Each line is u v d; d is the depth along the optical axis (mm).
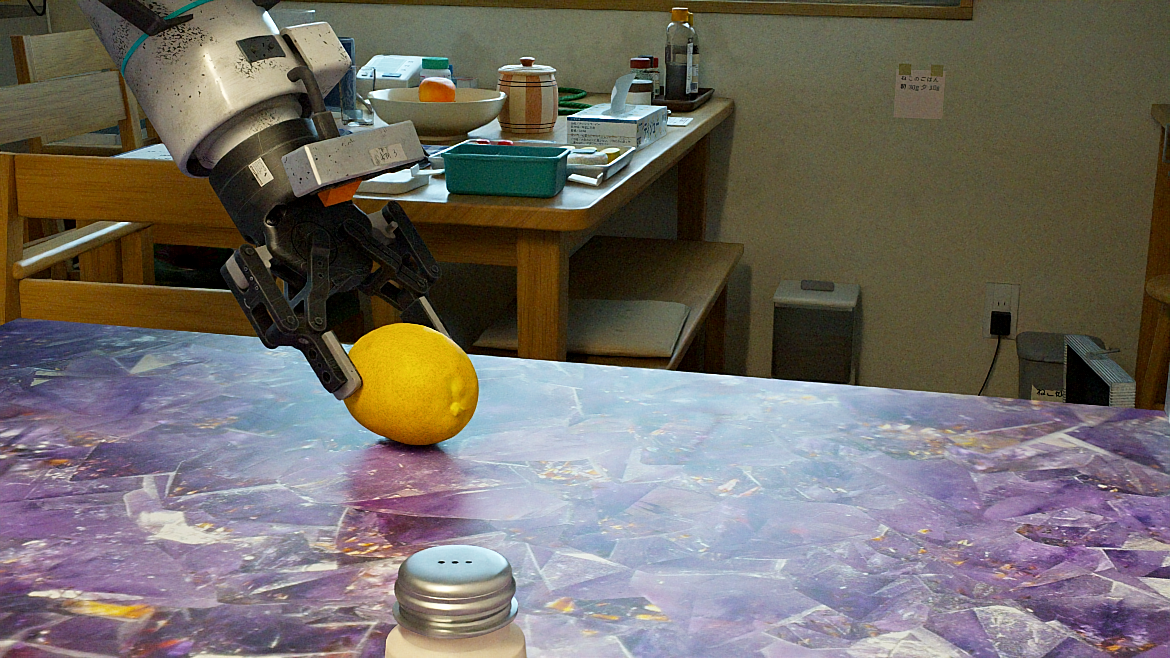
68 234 1886
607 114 2543
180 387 1057
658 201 3419
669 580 758
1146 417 1023
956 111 3229
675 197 3408
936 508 857
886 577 765
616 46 3357
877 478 902
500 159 2050
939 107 3233
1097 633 708
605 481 891
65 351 1140
